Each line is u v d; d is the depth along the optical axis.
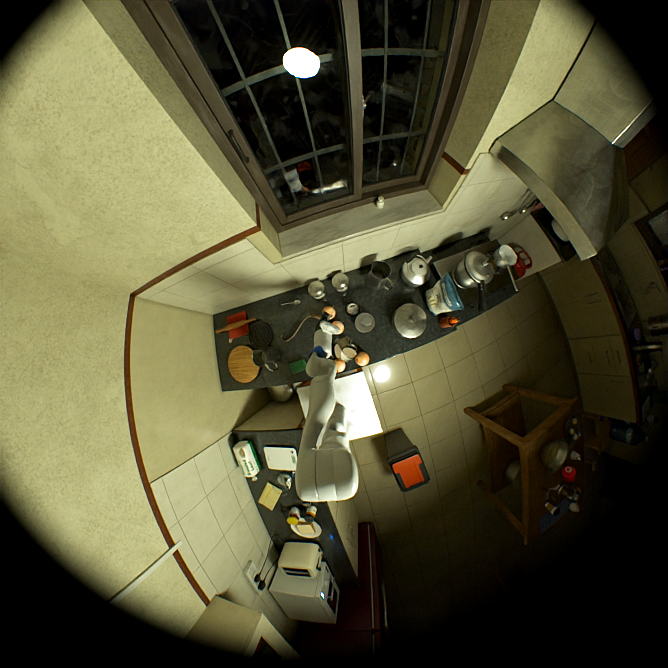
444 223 0.743
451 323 0.749
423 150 0.495
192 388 0.718
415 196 0.659
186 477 0.391
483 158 0.355
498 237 1.302
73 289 0.297
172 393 0.590
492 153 0.319
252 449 0.717
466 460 0.896
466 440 0.993
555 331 1.019
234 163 0.381
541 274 1.224
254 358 0.814
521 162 0.242
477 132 0.292
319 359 0.490
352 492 0.143
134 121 0.131
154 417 0.444
